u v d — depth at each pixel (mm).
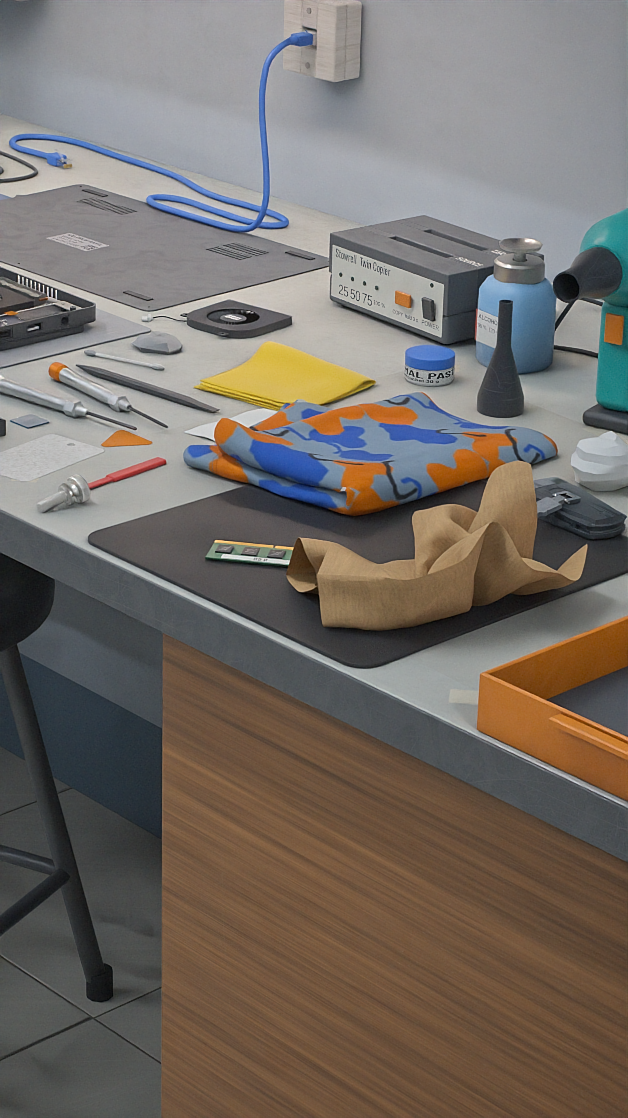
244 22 2486
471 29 2270
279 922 1668
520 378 2019
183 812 1717
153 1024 2581
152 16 2585
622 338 1888
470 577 1548
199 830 1709
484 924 1520
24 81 2768
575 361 2061
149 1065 2513
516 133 2261
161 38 2583
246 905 1690
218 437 1785
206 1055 1768
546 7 2200
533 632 1573
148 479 1795
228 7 2498
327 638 1551
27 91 2768
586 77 2186
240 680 1635
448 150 2327
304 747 1604
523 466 1608
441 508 1619
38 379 1987
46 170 2581
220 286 2222
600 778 1383
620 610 1607
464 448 1806
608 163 2192
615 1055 1464
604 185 2201
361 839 1585
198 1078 1782
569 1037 1489
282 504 1751
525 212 2276
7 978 2652
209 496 1761
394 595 1539
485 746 1436
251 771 1651
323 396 1949
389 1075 1623
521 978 1507
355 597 1548
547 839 1462
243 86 2510
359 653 1532
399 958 1586
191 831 1716
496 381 1927
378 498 1727
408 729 1480
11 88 2788
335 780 1590
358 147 2412
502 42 2247
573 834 1401
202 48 2541
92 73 2678
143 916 2773
